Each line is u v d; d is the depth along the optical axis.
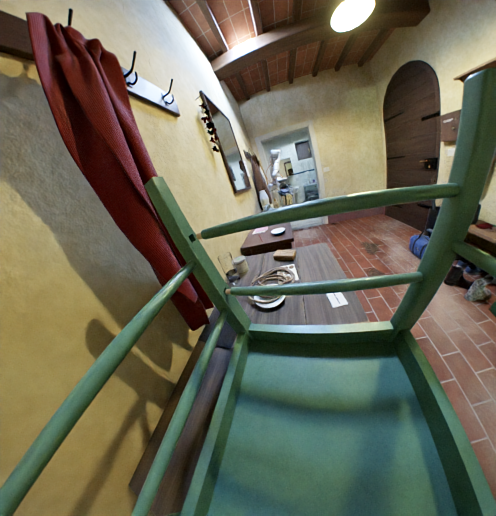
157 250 0.245
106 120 0.145
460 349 0.394
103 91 0.127
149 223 0.232
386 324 0.209
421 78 0.589
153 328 0.309
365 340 0.234
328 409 0.167
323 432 0.141
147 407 0.223
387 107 1.244
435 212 1.010
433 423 0.073
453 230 0.088
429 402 0.091
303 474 0.100
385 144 1.639
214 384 0.285
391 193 0.108
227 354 0.353
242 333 0.325
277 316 0.418
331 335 0.253
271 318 0.419
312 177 3.793
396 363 0.174
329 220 2.768
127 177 0.193
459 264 0.746
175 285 0.187
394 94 1.018
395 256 1.305
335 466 0.096
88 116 0.126
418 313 0.157
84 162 0.148
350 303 0.356
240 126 1.770
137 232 0.220
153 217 0.240
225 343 0.381
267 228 1.150
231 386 0.221
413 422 0.094
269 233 1.041
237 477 0.112
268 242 0.898
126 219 0.207
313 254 0.645
